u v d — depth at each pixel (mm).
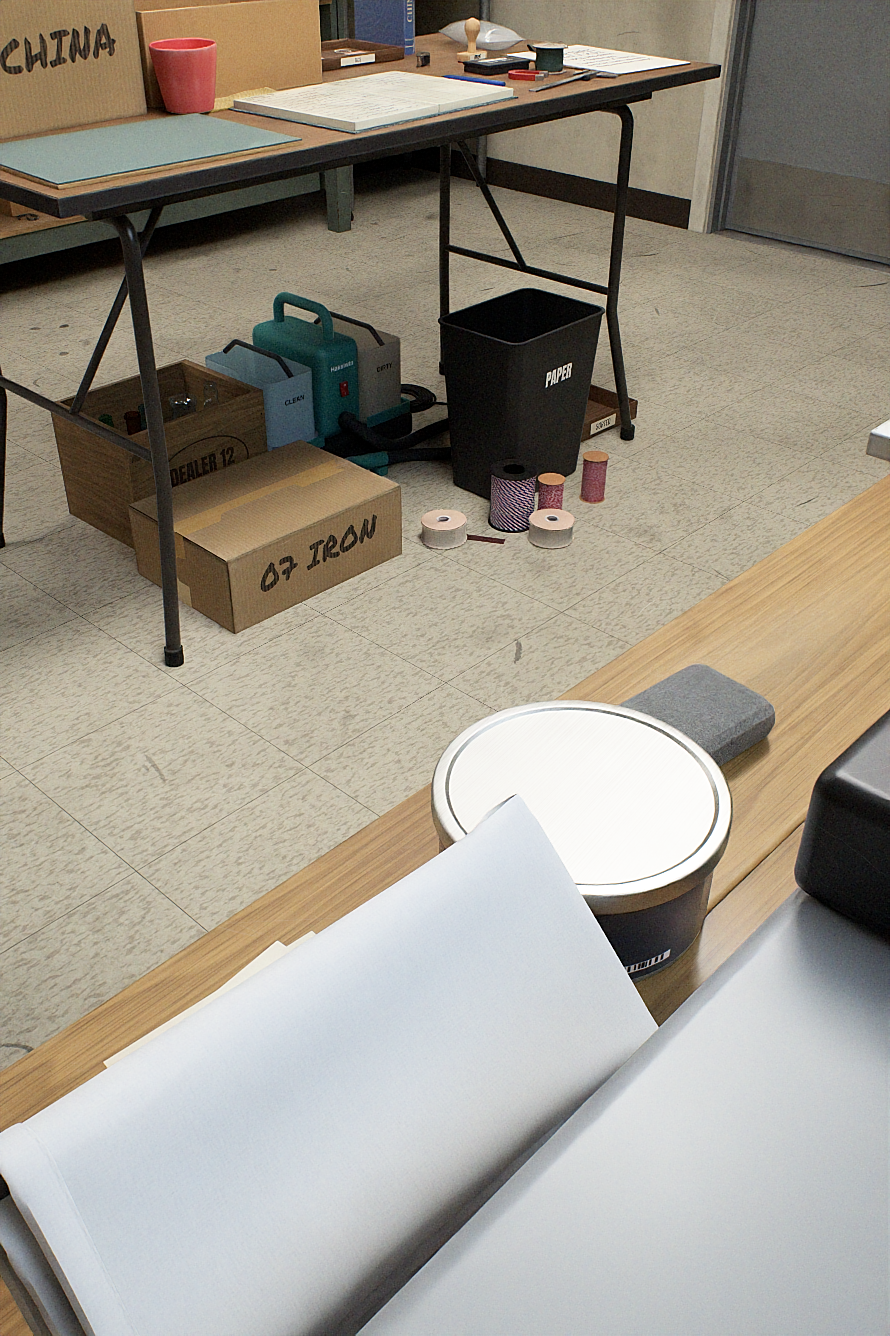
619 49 4182
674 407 2954
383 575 2280
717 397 3007
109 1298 315
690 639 741
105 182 1567
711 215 4198
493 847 443
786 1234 238
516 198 4628
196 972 523
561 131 4482
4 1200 329
